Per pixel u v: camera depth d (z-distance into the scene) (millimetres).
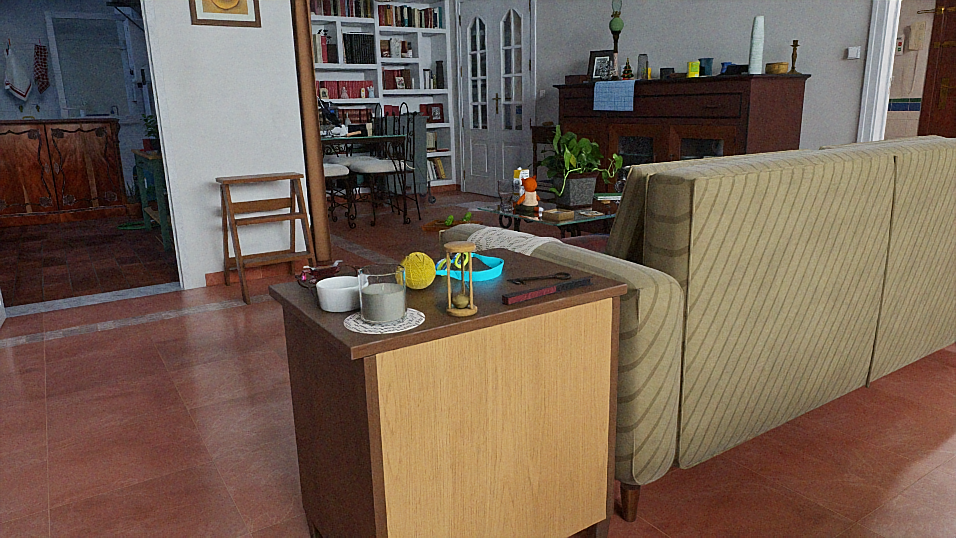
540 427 1273
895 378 2328
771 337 1642
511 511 1273
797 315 1686
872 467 1775
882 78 3681
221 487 1749
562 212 3088
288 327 1365
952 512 1577
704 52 4597
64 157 5974
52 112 8628
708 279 1465
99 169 6185
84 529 1586
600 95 4659
